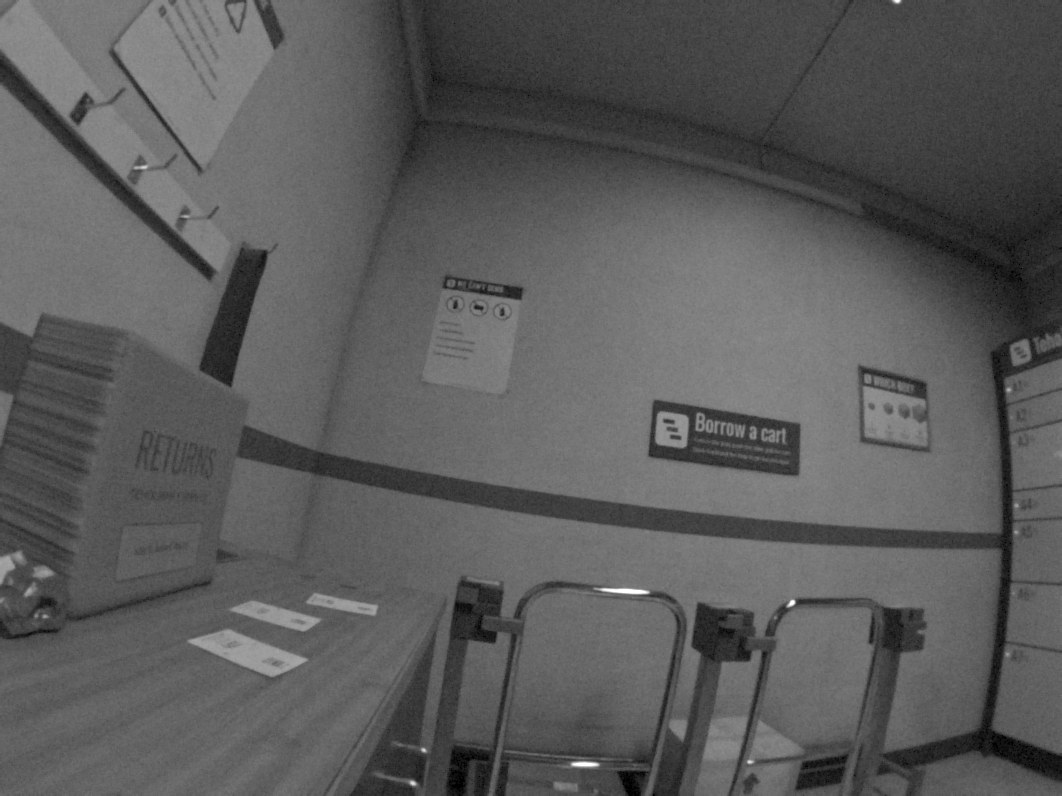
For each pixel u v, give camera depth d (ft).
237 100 2.438
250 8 2.210
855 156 6.230
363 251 5.450
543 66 6.093
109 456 0.963
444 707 2.756
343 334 5.316
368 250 5.615
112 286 1.860
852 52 4.532
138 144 1.726
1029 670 3.807
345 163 4.372
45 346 0.954
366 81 4.304
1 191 1.113
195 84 2.022
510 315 5.623
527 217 6.002
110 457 0.967
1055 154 4.347
